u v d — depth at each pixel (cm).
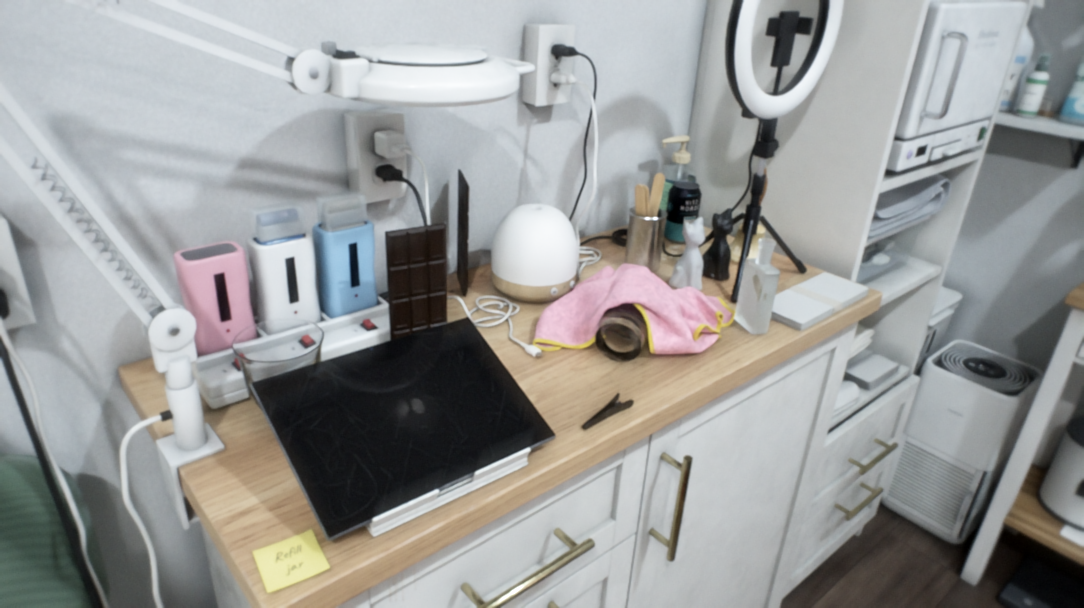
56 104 72.2
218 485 67.9
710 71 133.0
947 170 146.7
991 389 168.9
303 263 83.1
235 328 80.6
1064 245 172.0
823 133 119.5
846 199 119.3
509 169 114.0
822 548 164.0
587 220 130.4
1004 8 120.4
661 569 106.4
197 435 71.2
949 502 180.6
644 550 98.7
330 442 66.1
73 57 71.7
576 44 113.6
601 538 89.8
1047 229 173.8
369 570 60.9
